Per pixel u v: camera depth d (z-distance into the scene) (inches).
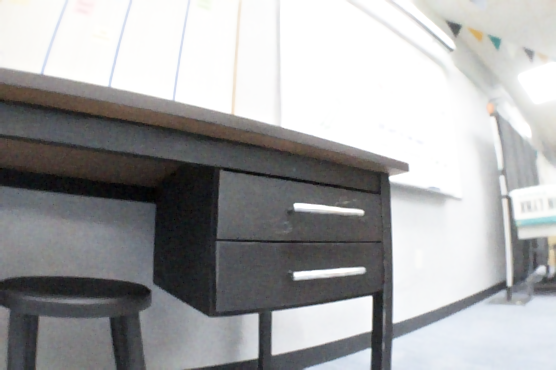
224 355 40.75
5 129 12.83
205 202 20.31
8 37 30.42
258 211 20.00
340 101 62.68
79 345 30.82
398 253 66.16
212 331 40.55
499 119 102.48
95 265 33.92
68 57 34.95
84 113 15.39
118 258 35.65
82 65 35.95
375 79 71.86
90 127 15.49
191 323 39.18
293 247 21.03
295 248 21.11
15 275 28.36
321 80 60.63
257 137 19.96
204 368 38.68
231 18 50.90
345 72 65.59
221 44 48.83
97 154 23.34
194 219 21.85
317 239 22.32
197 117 17.21
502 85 156.02
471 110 110.33
